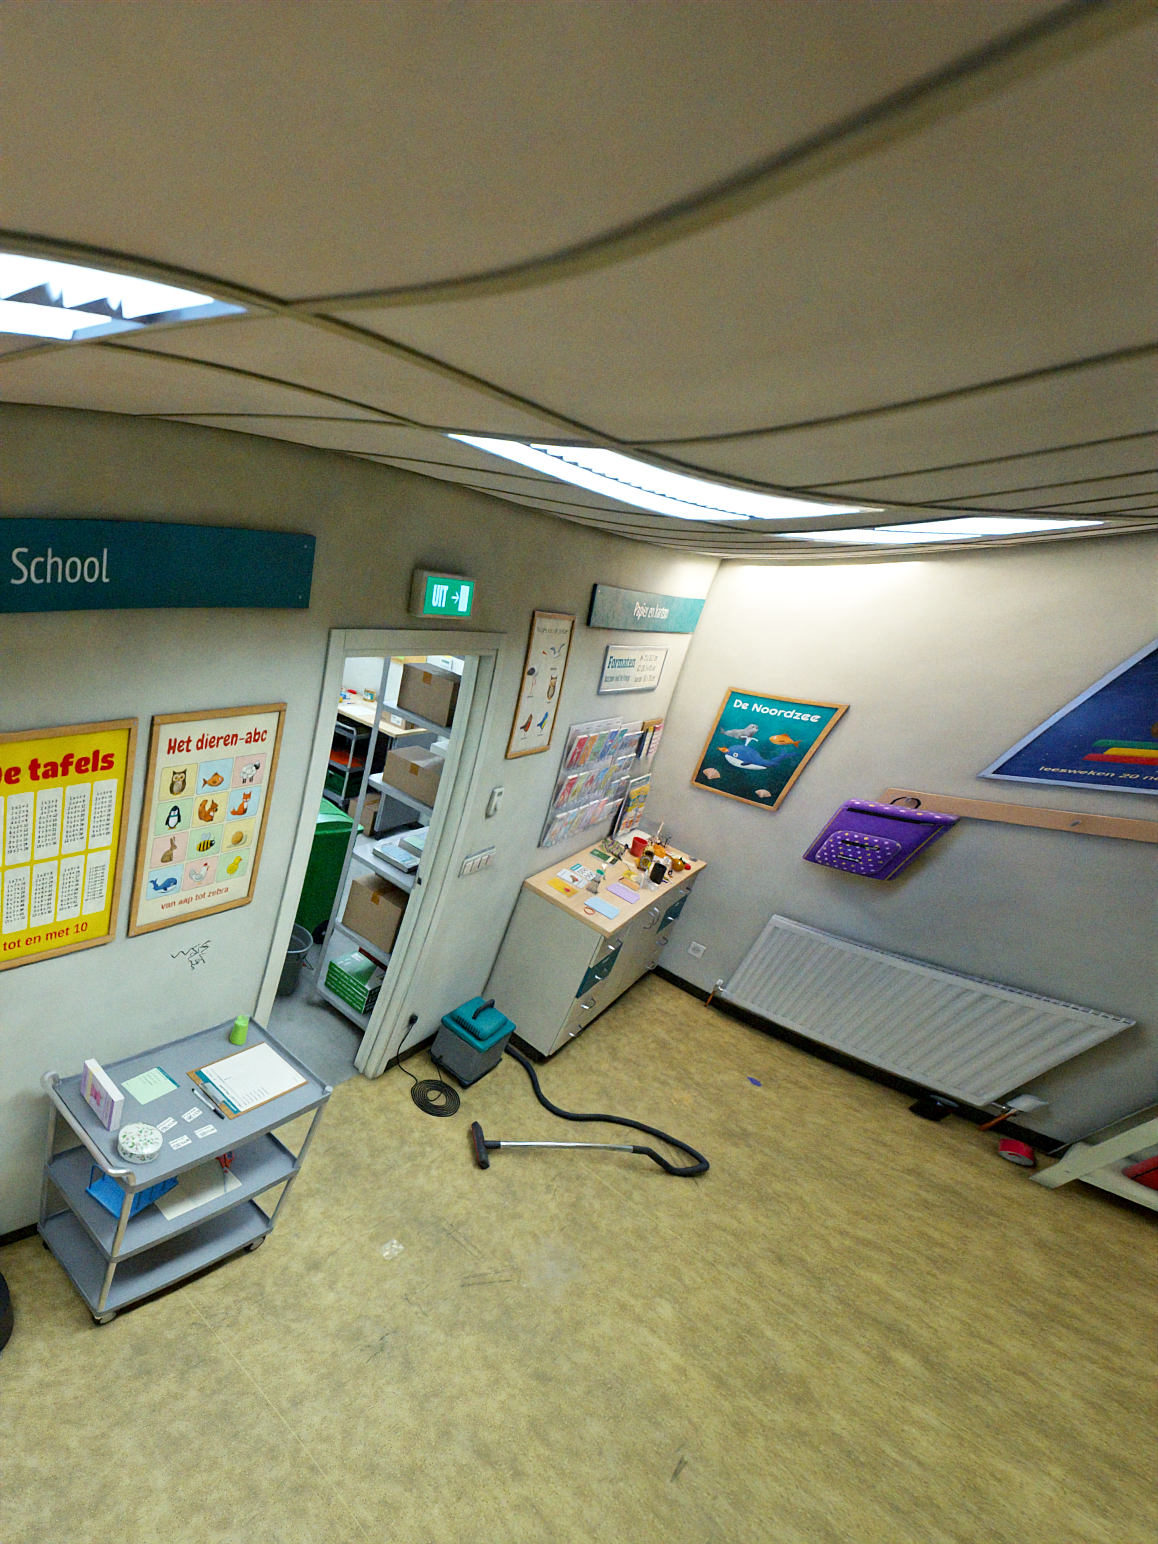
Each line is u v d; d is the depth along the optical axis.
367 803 5.844
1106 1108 2.764
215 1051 2.383
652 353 0.388
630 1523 1.656
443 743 3.516
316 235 0.294
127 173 0.253
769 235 0.267
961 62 0.202
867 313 0.349
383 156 0.215
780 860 3.291
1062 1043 2.739
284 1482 1.712
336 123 0.199
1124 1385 2.126
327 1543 1.583
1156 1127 2.538
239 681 1.987
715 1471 1.766
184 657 1.879
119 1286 2.285
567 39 0.172
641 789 3.749
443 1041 3.335
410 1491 1.678
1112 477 1.027
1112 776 2.611
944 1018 2.907
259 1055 2.354
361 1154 2.943
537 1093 3.119
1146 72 0.221
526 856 3.282
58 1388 2.052
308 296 0.406
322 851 4.127
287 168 0.231
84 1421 1.936
